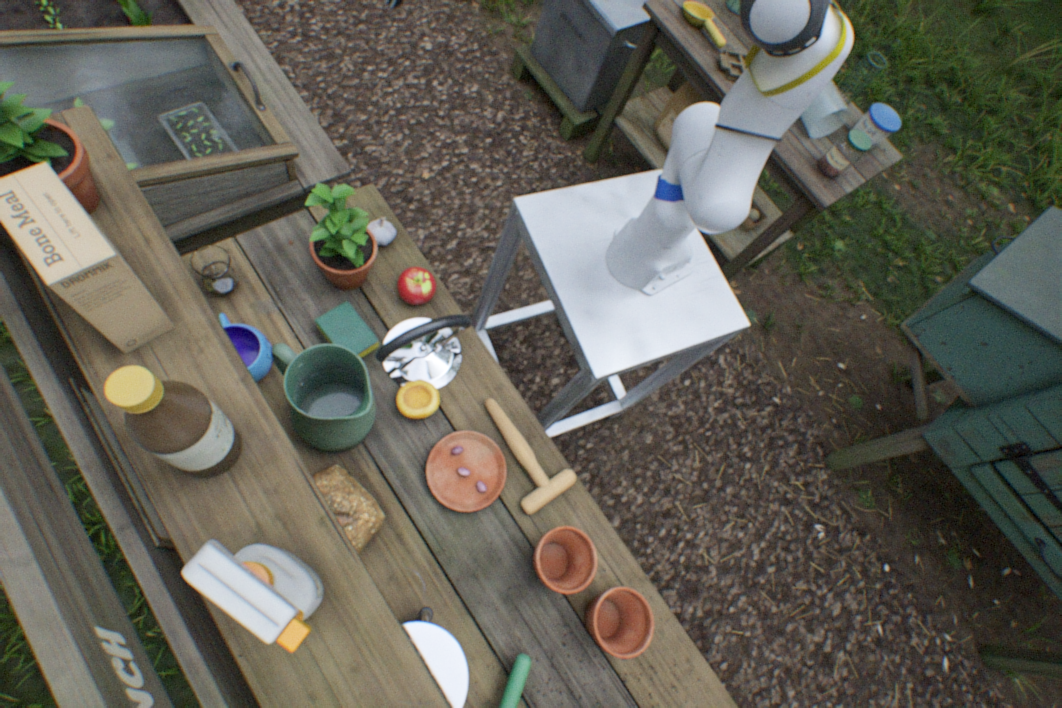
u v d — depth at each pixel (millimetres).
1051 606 2228
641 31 2175
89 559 438
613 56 2206
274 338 1001
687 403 2162
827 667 1906
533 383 2032
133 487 604
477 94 2492
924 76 3470
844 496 2181
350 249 910
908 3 3453
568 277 1242
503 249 1438
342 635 546
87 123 680
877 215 2861
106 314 526
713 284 1338
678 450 2076
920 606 2081
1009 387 1613
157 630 1469
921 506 2253
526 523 988
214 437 493
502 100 2516
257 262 1046
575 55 2293
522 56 2484
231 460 561
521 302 2148
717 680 969
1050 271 1590
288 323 1028
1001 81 3520
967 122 3396
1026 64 3708
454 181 2284
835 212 2778
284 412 957
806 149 1765
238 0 2358
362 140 2248
